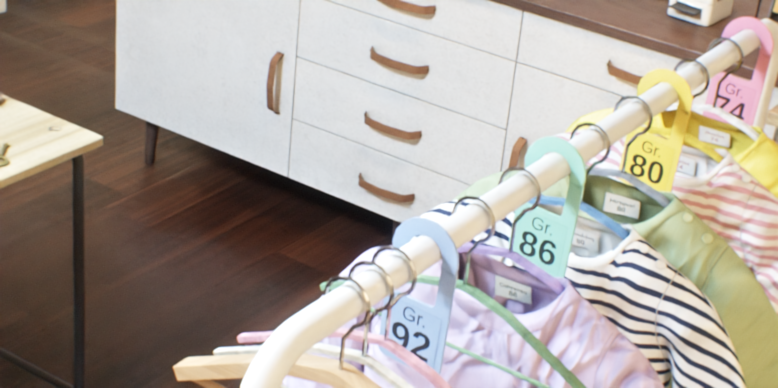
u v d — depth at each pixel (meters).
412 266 1.085
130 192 3.969
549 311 1.249
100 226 3.786
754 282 1.392
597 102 3.166
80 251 2.700
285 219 3.914
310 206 3.994
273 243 3.791
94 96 4.510
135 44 3.907
